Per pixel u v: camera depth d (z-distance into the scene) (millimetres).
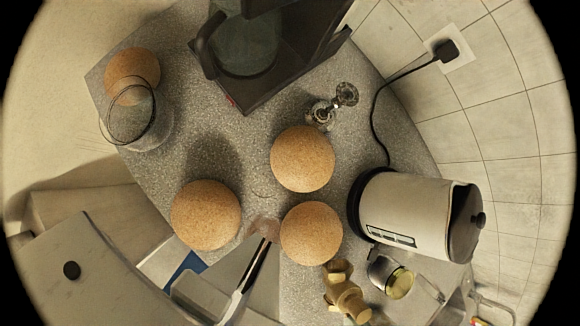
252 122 332
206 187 259
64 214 353
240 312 53
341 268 323
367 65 401
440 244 170
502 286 327
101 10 180
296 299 328
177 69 305
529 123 145
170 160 296
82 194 495
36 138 200
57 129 266
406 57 314
